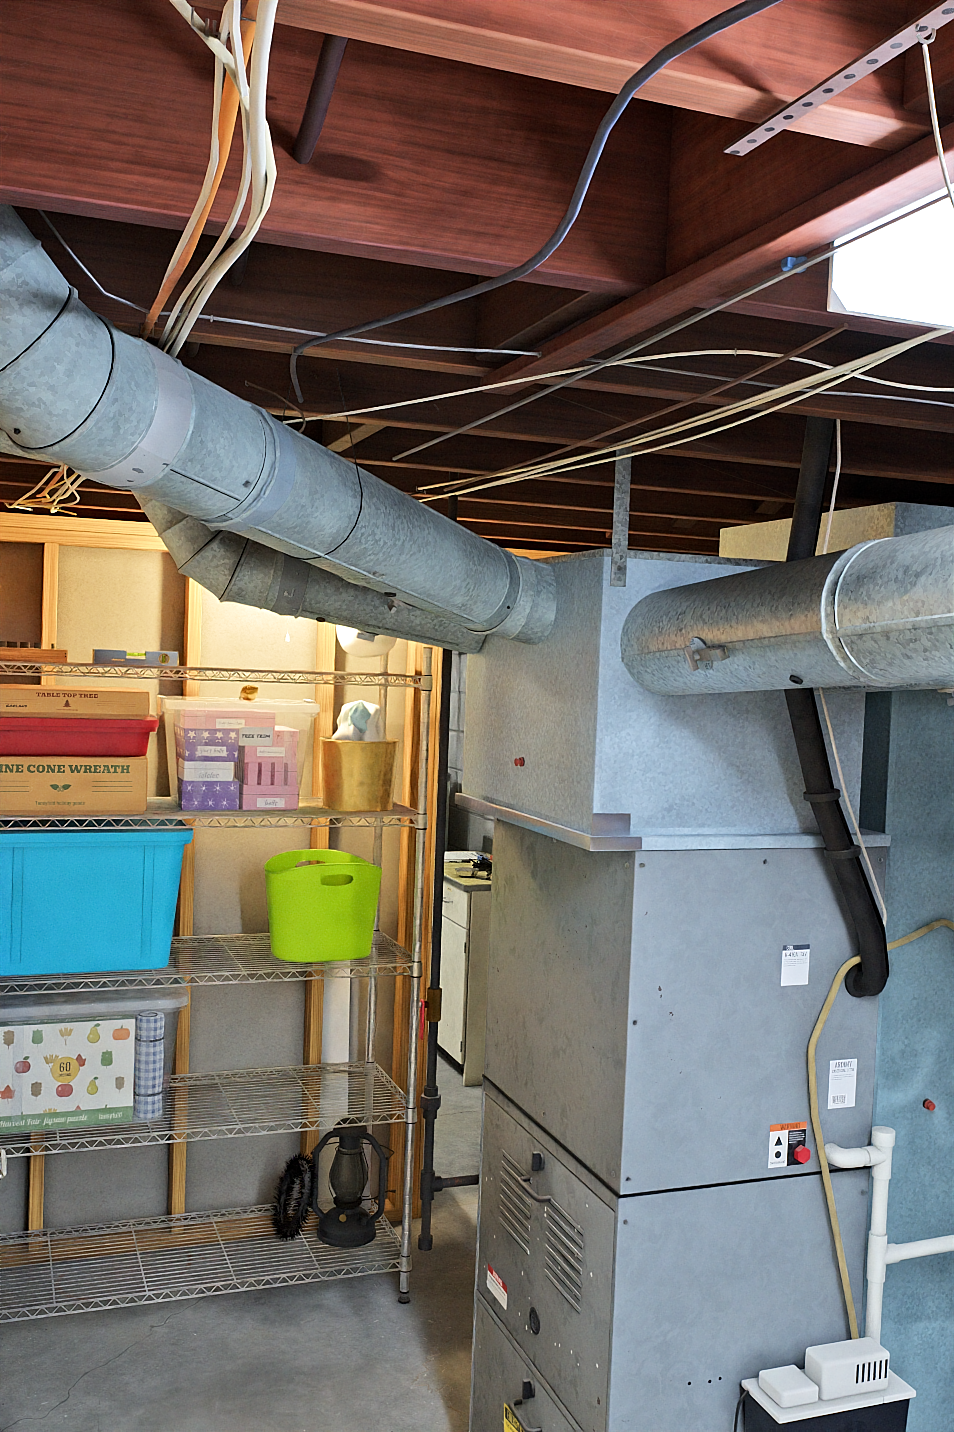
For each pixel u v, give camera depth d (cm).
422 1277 377.6
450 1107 521.8
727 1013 226.2
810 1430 221.6
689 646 190.9
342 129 114.0
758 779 227.7
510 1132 267.2
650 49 79.5
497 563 220.7
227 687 395.1
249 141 80.5
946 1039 250.7
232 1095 365.6
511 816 247.2
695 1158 225.7
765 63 82.3
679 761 222.0
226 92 77.9
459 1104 525.7
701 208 119.0
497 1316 272.2
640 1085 221.1
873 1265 234.7
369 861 413.9
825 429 202.6
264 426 157.7
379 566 189.0
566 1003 242.9
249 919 401.6
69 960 331.1
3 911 323.7
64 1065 333.6
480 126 118.3
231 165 110.9
